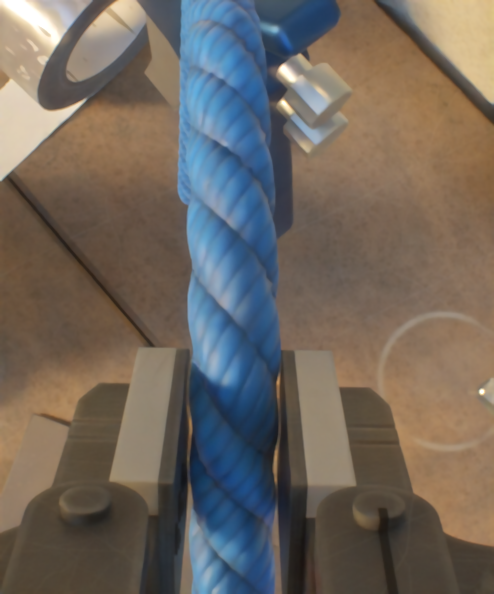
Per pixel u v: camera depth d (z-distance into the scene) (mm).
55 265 546
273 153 381
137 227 553
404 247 562
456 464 539
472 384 549
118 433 126
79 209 553
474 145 578
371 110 578
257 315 132
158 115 568
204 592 141
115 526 99
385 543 97
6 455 523
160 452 114
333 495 105
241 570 140
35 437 521
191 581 511
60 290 543
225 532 138
